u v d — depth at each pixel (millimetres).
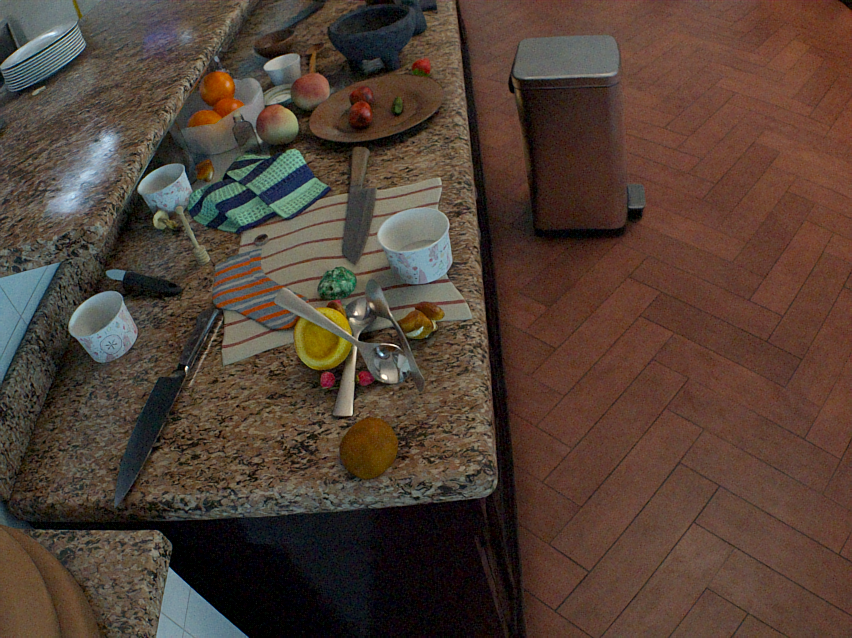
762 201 2298
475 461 735
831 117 2609
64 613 613
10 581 583
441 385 819
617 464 1711
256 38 1854
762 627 1315
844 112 2624
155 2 1436
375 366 840
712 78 2981
